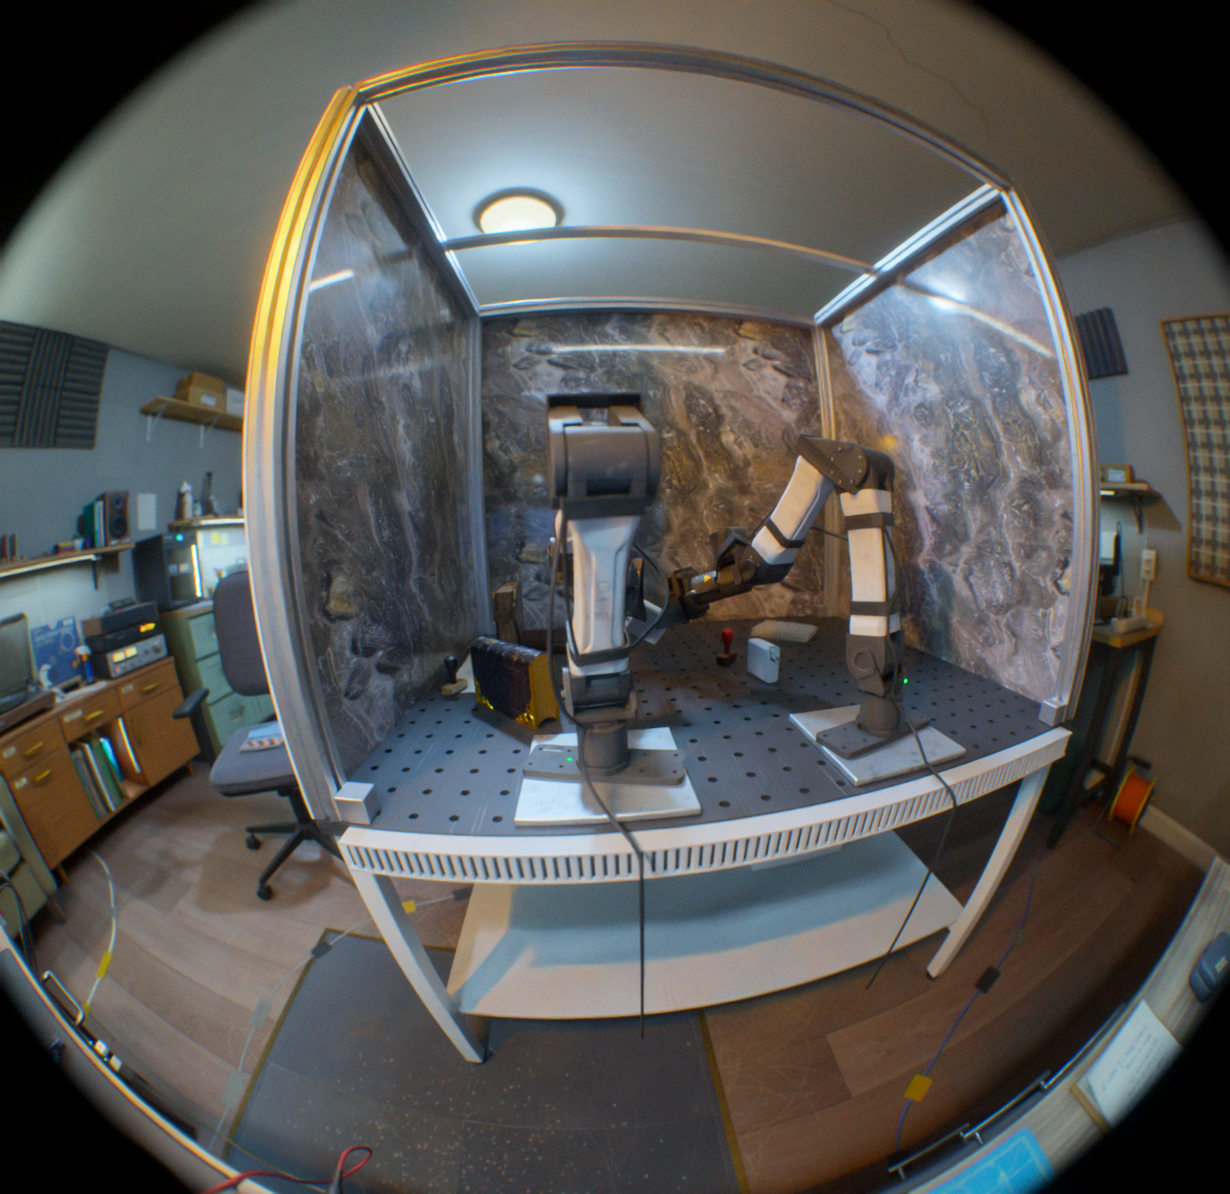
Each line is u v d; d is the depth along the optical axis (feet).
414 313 2.294
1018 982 1.576
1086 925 1.620
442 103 1.839
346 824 1.322
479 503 3.957
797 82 0.775
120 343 2.960
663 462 4.109
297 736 1.250
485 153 2.774
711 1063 1.888
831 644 3.387
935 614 2.845
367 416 1.884
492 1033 2.169
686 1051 2.023
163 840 3.234
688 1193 0.845
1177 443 1.639
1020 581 1.955
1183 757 1.720
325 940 2.751
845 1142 0.962
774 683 2.635
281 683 1.200
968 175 1.919
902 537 3.198
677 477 4.147
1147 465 2.266
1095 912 1.671
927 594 2.932
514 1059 1.956
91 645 3.248
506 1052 2.011
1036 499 1.736
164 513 5.372
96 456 3.314
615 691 1.635
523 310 3.569
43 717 1.863
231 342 5.069
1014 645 2.027
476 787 1.640
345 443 1.696
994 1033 1.260
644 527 4.232
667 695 2.560
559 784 1.610
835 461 1.669
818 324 3.693
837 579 4.331
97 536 3.352
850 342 3.383
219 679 5.600
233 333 4.812
